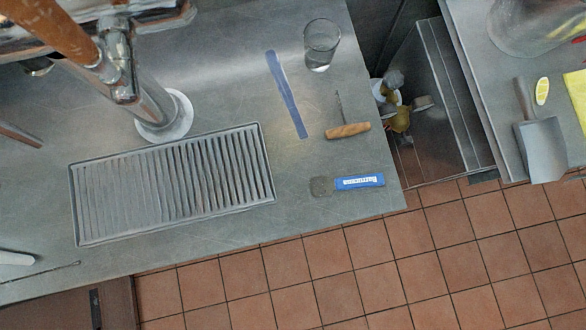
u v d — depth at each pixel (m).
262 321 1.386
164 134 0.631
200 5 0.680
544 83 0.652
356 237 1.452
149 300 1.402
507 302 1.400
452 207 1.476
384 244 1.446
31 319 0.811
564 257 1.435
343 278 1.419
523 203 1.480
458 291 1.410
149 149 0.616
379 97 0.879
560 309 1.395
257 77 0.673
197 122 0.655
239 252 1.441
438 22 0.874
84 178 0.606
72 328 0.942
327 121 0.655
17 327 0.768
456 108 0.828
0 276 0.599
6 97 0.665
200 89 0.668
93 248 0.608
